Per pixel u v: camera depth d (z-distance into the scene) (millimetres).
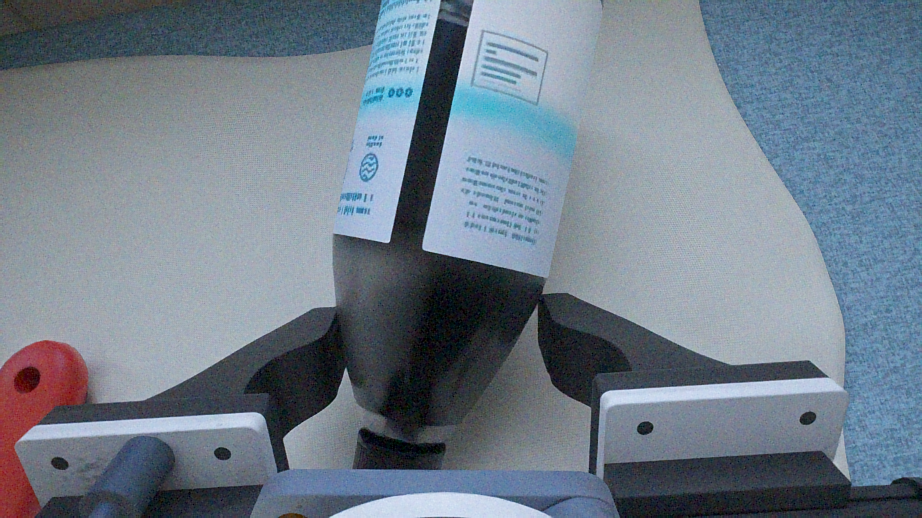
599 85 217
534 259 144
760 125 210
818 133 208
